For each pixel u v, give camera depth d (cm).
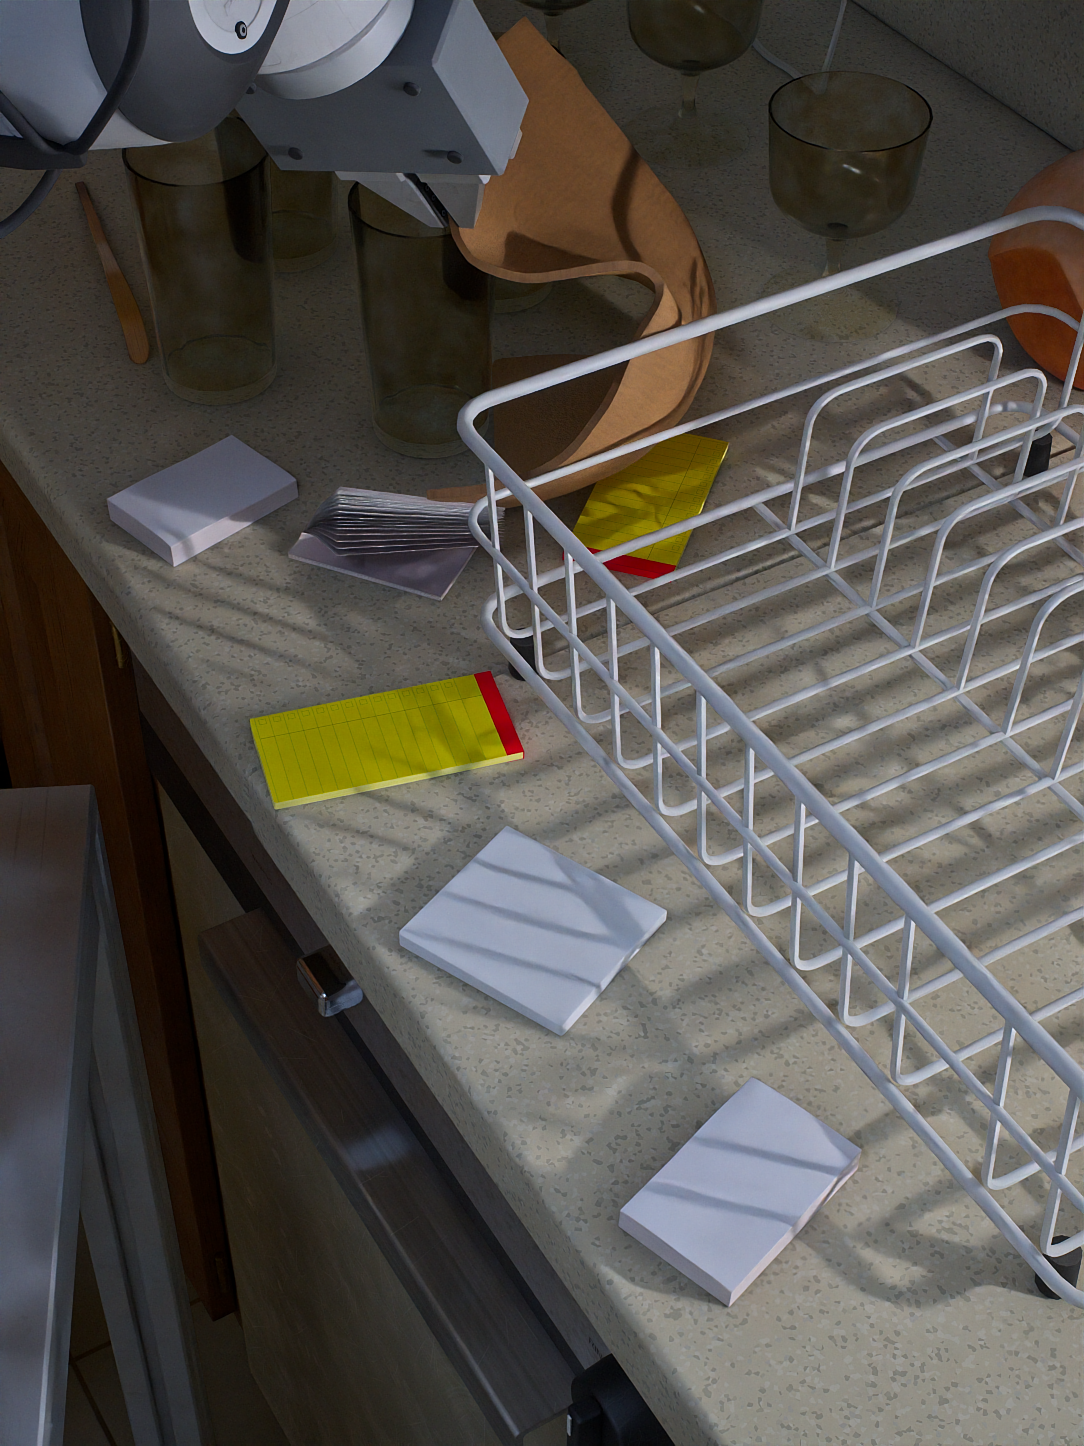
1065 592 86.3
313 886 89.8
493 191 96.0
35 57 65.5
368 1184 97.2
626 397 94.9
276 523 104.4
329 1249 124.4
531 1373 90.7
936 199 125.3
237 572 101.9
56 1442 82.5
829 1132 78.5
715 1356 73.7
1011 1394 72.8
